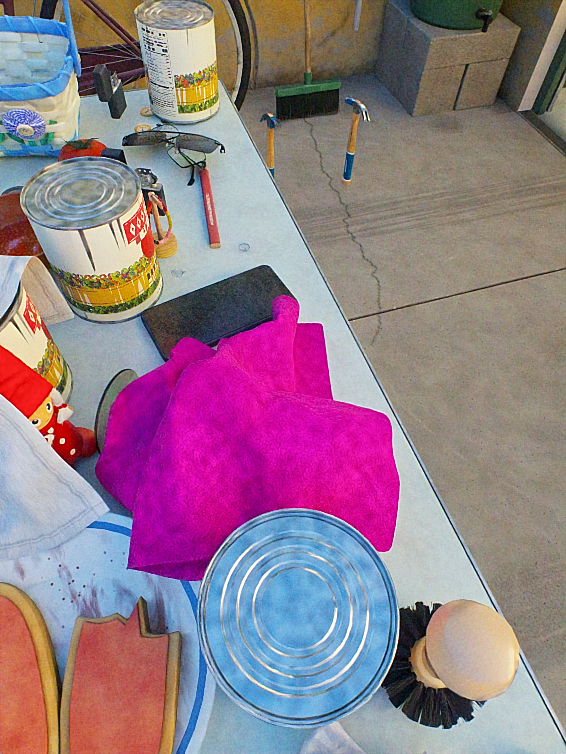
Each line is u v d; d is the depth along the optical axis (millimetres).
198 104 699
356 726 323
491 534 1150
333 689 235
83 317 507
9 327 357
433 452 1263
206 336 488
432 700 301
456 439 1286
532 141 2075
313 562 267
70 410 388
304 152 1993
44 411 353
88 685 311
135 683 311
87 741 294
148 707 304
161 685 310
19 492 347
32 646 322
